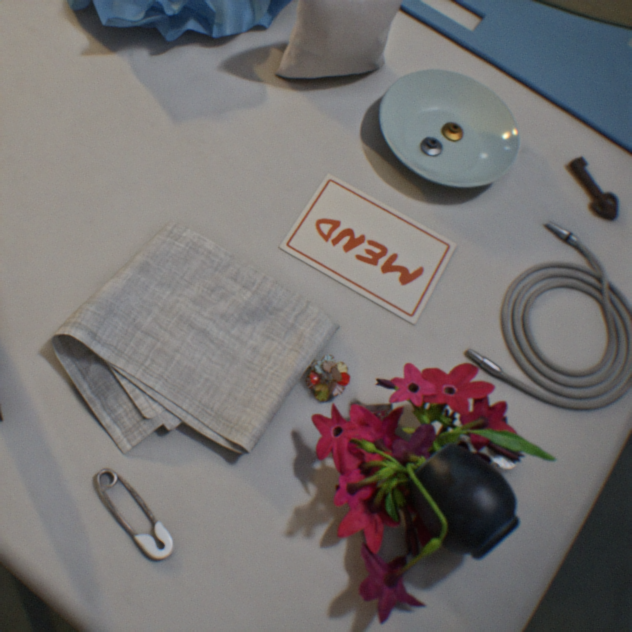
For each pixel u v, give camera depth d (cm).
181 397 52.9
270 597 48.1
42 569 48.4
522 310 58.1
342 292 58.3
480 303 58.3
